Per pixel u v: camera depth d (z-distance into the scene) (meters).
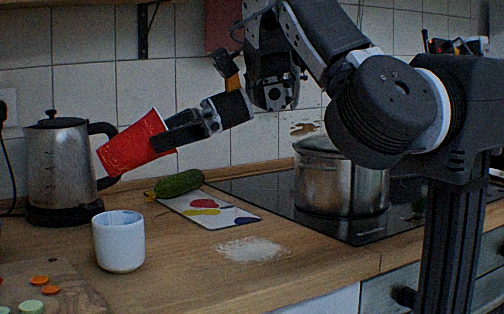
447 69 0.648
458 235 0.688
